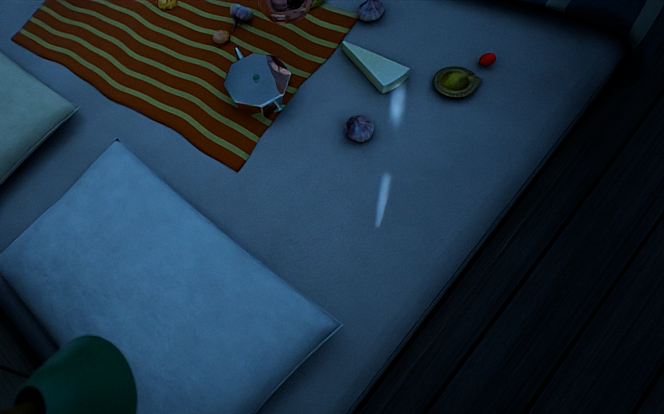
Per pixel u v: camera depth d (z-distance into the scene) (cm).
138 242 99.7
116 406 45.0
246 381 84.5
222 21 139.3
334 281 97.8
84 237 104.1
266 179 112.4
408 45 118.5
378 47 120.7
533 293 133.8
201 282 92.5
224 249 96.0
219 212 111.9
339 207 104.5
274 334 86.7
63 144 135.0
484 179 98.8
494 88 107.2
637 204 136.6
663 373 118.5
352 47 119.2
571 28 108.6
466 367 130.3
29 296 104.4
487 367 129.0
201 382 84.5
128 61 142.5
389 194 102.8
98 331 93.2
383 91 113.3
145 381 86.8
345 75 119.6
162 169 121.8
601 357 123.3
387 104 112.7
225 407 83.3
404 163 105.0
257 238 106.5
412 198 101.1
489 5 117.2
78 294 98.3
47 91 133.3
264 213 108.7
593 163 144.8
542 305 131.9
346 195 105.3
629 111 148.7
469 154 102.0
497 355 129.6
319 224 104.0
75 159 131.3
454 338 134.1
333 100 117.2
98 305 95.4
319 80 121.0
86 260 101.1
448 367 131.4
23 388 44.4
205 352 86.5
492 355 129.9
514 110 103.6
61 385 43.0
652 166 140.0
